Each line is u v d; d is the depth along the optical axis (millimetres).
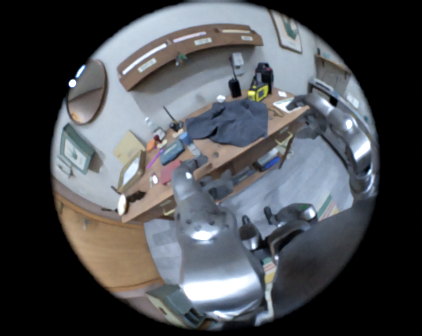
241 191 981
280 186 859
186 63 271
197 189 117
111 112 239
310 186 710
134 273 318
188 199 93
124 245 541
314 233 62
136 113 341
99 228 342
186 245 51
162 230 991
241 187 784
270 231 681
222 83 429
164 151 365
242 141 281
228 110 362
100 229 349
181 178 127
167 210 397
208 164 284
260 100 365
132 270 335
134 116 345
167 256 777
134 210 290
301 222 156
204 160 228
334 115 53
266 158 769
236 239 51
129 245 613
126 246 558
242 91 487
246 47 245
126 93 233
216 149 302
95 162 308
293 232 145
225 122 326
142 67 158
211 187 140
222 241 52
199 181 229
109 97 178
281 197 803
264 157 779
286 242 132
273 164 755
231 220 70
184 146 362
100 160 336
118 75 121
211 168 274
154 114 404
